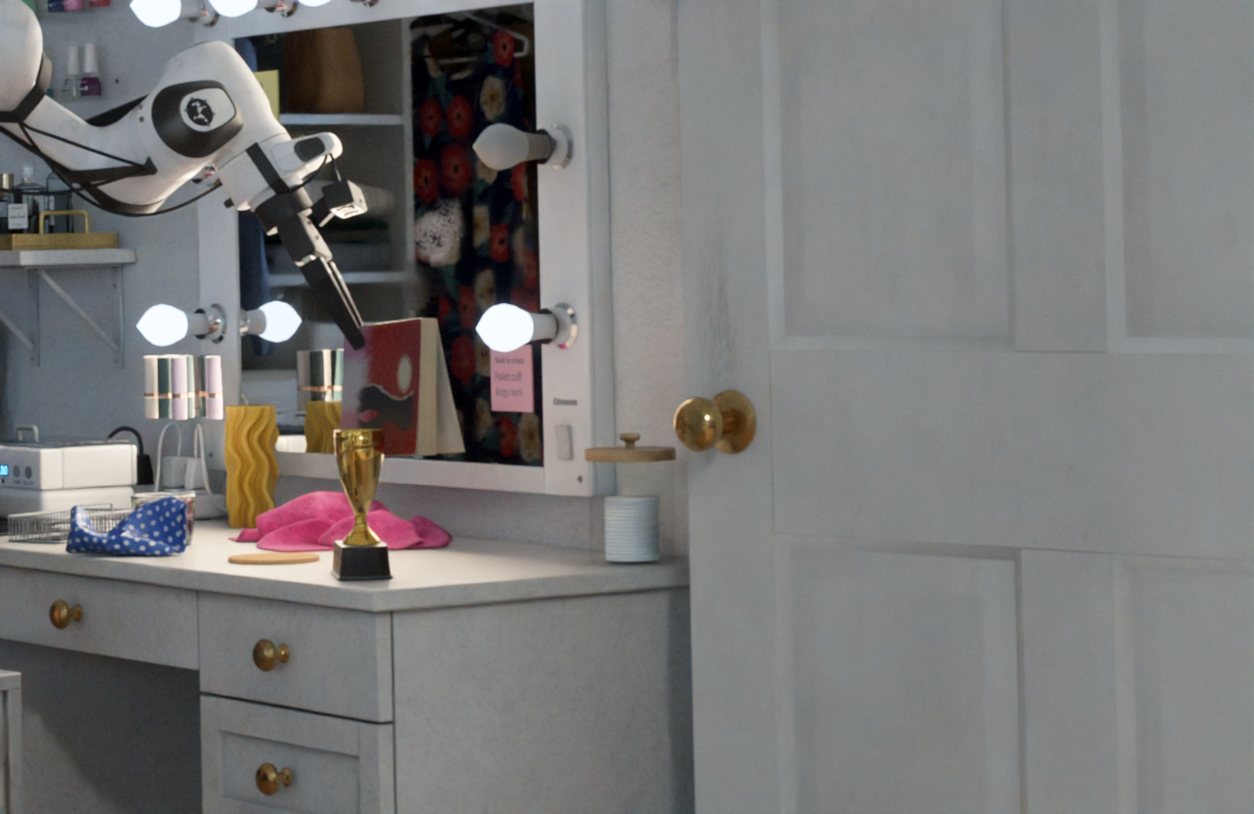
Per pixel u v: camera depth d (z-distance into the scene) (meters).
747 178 3.484
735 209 3.496
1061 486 3.203
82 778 4.302
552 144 3.916
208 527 4.386
